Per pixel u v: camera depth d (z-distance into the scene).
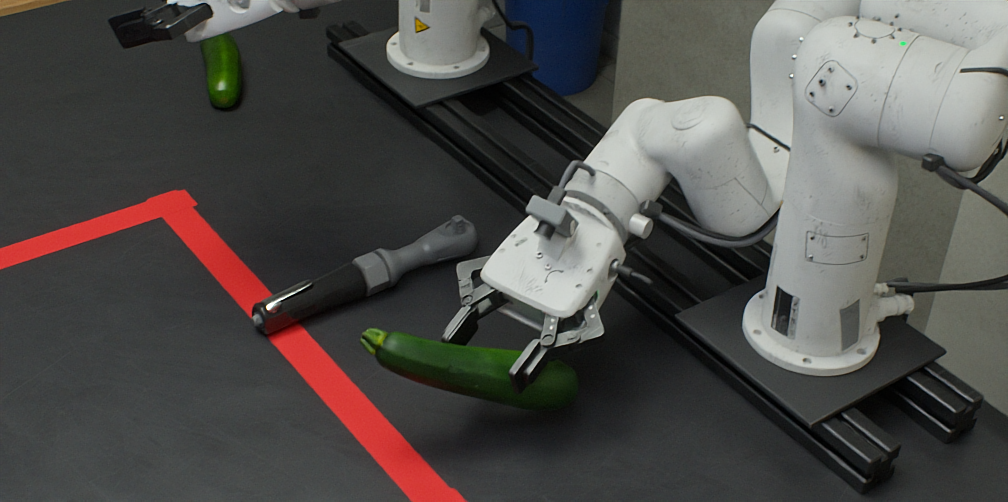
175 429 1.217
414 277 1.408
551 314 1.185
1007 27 1.087
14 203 1.484
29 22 1.816
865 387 1.229
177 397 1.250
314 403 1.251
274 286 1.386
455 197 1.527
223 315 1.347
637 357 1.321
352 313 1.357
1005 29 1.087
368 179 1.549
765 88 1.317
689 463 1.209
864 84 1.083
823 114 1.112
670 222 1.239
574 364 1.309
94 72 1.717
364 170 1.563
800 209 1.174
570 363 1.310
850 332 1.236
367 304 1.369
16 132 1.598
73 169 1.541
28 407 1.232
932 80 1.062
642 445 1.225
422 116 1.632
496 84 1.673
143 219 1.469
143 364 1.284
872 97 1.082
